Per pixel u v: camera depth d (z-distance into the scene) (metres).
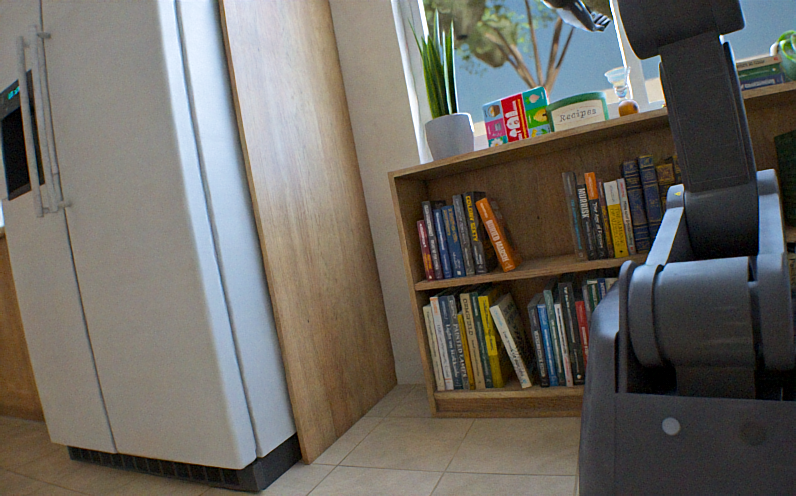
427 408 1.494
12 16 1.291
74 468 1.419
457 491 0.989
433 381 1.416
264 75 1.315
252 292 1.183
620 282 0.700
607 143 1.382
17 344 1.870
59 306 1.299
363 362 1.577
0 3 1.324
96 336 1.233
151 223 1.086
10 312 1.865
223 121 1.177
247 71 1.248
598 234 1.185
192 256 1.041
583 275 1.451
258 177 1.228
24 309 1.396
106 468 1.393
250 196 1.231
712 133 0.808
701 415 0.565
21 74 1.187
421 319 1.403
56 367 1.348
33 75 1.153
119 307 1.173
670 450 0.583
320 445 1.293
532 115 1.363
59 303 1.297
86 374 1.278
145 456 1.208
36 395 1.842
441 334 1.398
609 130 1.186
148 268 1.107
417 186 1.545
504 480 0.996
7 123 1.374
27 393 1.879
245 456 1.072
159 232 1.077
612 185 1.159
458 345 1.378
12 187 1.372
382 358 1.705
